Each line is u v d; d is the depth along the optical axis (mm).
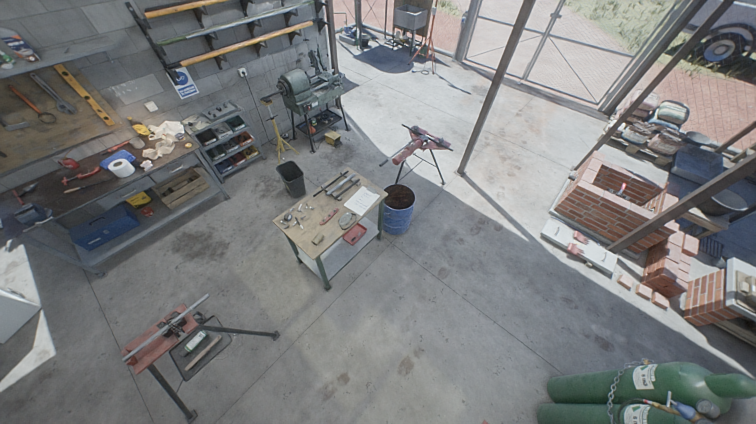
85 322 2478
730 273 2378
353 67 5874
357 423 2049
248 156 3711
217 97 3262
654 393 1372
